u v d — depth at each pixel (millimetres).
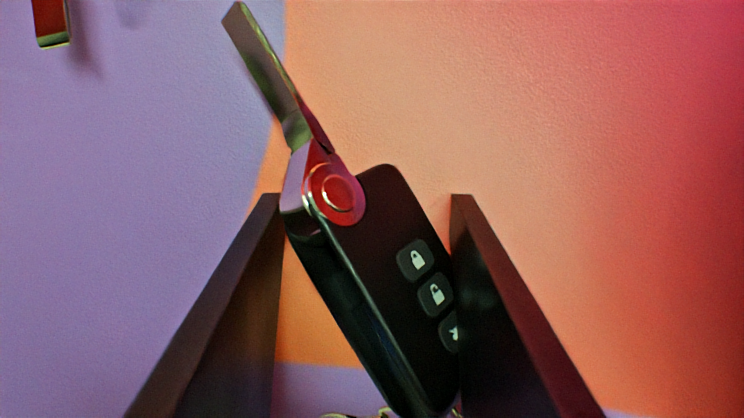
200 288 127
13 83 131
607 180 124
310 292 126
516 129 125
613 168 124
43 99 130
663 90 124
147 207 128
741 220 122
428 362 101
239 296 77
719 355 122
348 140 127
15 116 131
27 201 130
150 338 127
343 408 125
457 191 125
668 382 122
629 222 123
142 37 130
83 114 130
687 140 123
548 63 125
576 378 56
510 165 125
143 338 128
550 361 59
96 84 130
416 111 126
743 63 123
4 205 130
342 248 98
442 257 115
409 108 126
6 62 131
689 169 123
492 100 126
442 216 125
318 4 128
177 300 127
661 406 122
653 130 124
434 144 126
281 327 126
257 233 94
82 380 128
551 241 124
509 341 69
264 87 113
